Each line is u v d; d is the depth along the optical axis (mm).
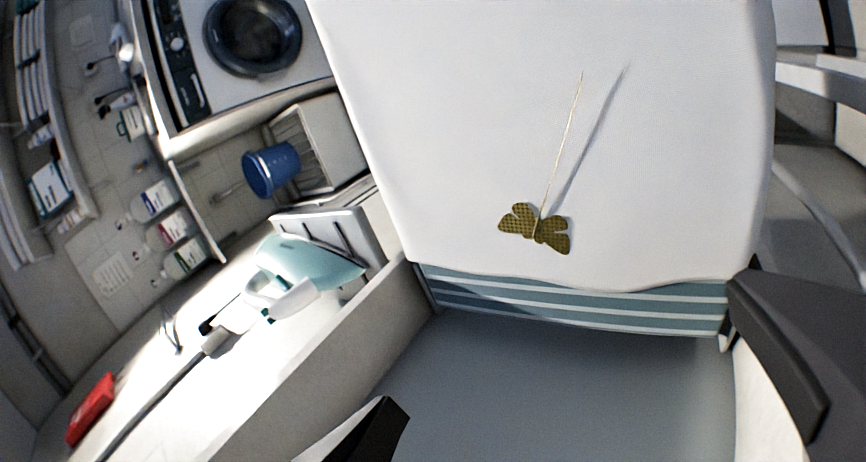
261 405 211
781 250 258
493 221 253
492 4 150
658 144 149
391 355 356
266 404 215
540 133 189
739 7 72
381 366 341
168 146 690
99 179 711
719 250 155
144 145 901
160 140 743
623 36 125
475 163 229
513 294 293
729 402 159
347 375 298
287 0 926
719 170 133
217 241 1283
